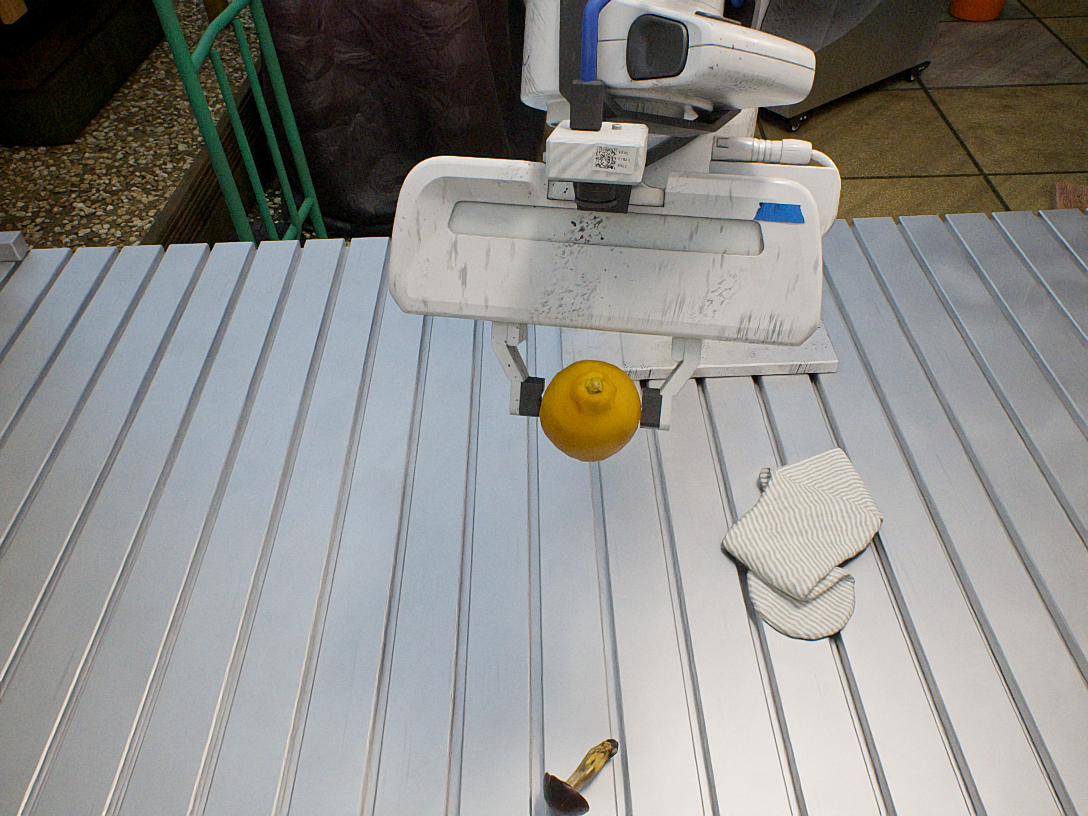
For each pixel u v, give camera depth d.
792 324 0.395
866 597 0.695
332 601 0.709
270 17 2.187
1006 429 0.824
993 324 0.937
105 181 2.585
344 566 0.734
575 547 0.740
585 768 0.580
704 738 0.620
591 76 0.329
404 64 2.290
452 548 0.743
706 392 0.879
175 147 2.740
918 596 0.695
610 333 0.922
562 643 0.674
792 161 0.396
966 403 0.851
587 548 0.739
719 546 0.736
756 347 0.898
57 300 1.025
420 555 0.739
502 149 2.485
